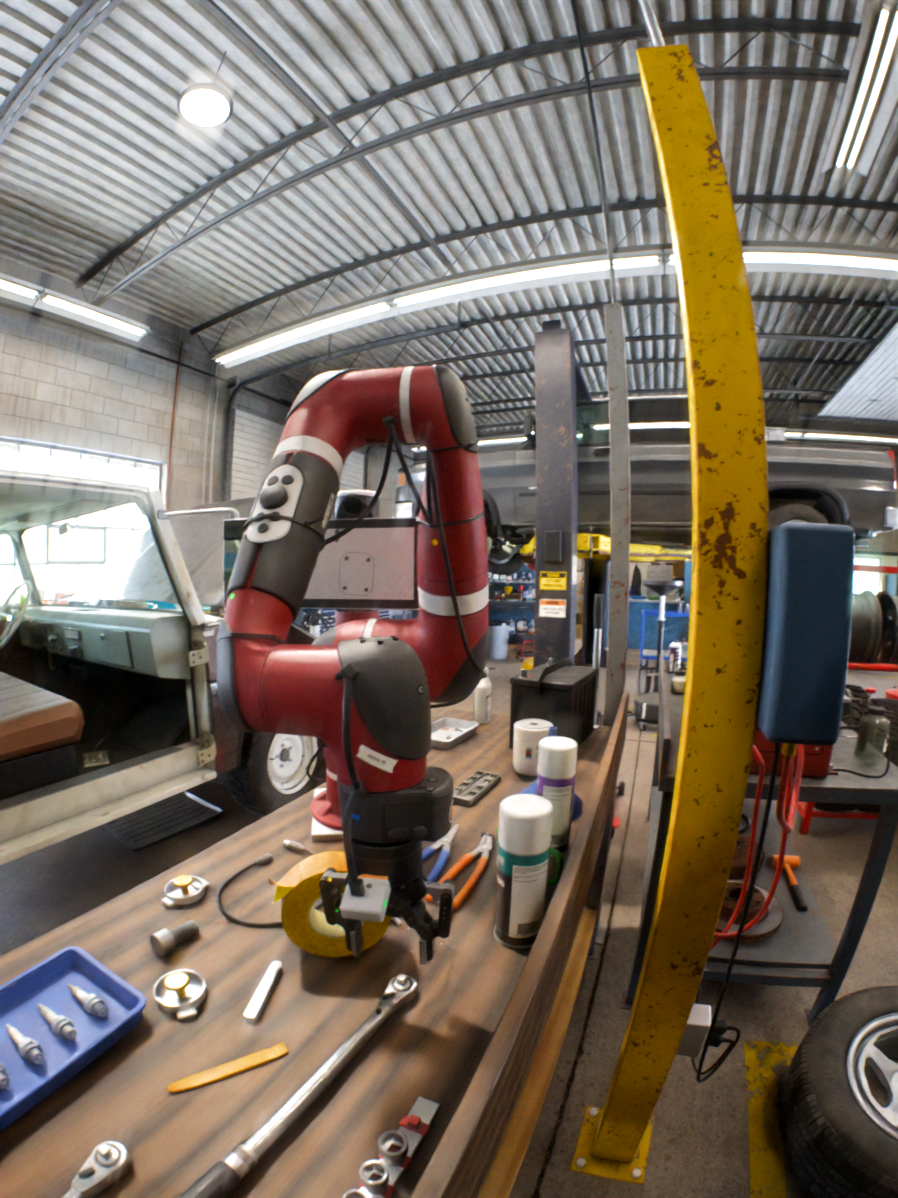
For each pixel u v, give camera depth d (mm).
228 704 402
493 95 2087
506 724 1544
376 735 387
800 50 1290
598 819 754
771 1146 671
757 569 588
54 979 377
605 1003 1279
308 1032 398
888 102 1096
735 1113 797
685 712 684
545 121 2318
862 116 1273
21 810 1189
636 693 5603
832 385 5921
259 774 2245
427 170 2844
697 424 599
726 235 540
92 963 399
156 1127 250
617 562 1489
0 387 3093
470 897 662
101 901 1568
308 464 518
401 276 4362
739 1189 583
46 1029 309
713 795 631
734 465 586
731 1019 1126
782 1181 568
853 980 1145
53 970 381
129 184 2466
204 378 5392
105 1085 274
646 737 3994
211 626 1876
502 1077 275
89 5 895
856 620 2048
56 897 1511
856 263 2490
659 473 4561
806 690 515
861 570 2306
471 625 712
